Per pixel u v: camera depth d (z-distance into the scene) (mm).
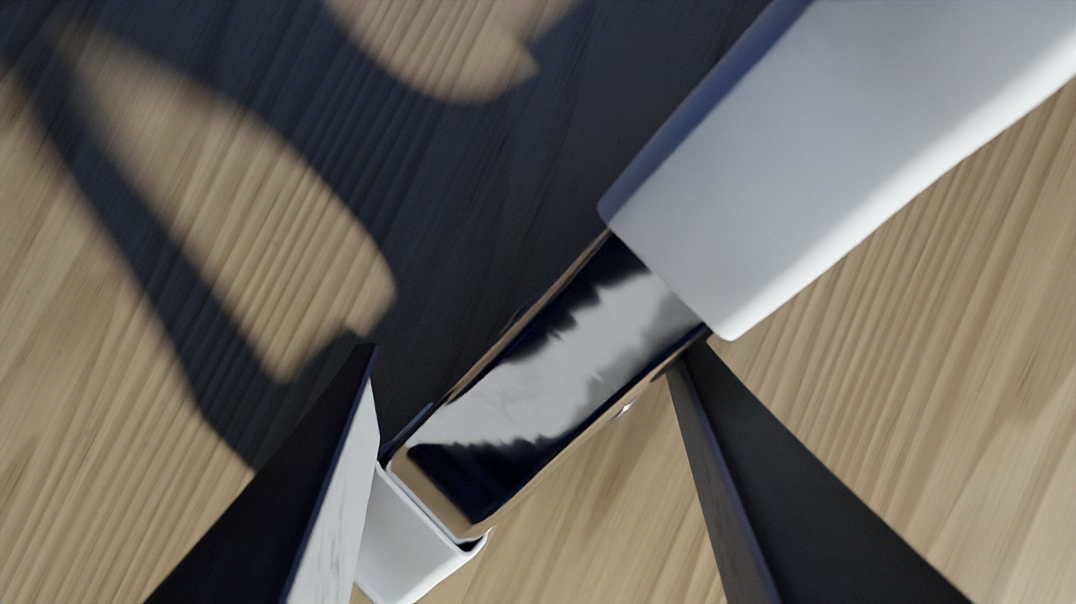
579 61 170
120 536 163
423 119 169
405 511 133
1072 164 169
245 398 165
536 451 116
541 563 163
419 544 136
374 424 127
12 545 163
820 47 76
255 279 167
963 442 165
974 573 163
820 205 82
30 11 170
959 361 166
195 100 169
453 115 169
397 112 169
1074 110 170
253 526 93
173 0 171
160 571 162
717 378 116
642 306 101
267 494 98
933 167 77
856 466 165
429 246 167
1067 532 164
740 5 171
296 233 167
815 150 80
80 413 165
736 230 87
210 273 167
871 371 166
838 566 80
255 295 166
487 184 168
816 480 93
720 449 101
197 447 164
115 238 167
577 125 169
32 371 165
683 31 171
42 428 164
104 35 170
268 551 89
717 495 100
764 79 80
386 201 168
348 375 126
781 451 98
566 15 171
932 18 69
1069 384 166
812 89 78
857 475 165
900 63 73
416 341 166
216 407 165
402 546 139
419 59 170
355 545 109
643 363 104
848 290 167
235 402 165
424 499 130
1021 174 169
